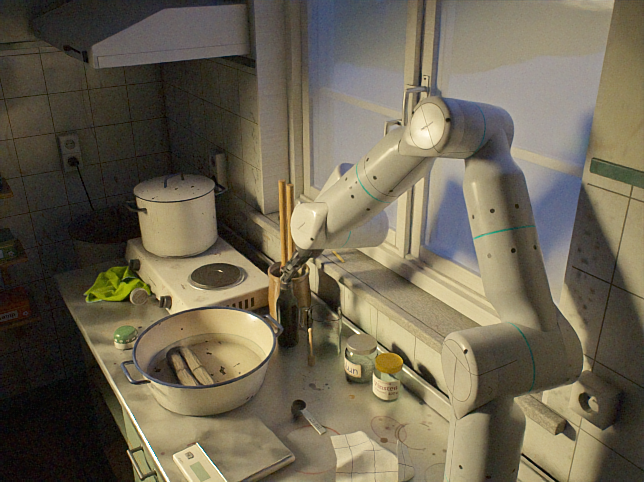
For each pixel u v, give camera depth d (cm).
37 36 220.9
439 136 100.5
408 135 105.7
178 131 256.7
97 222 238.5
